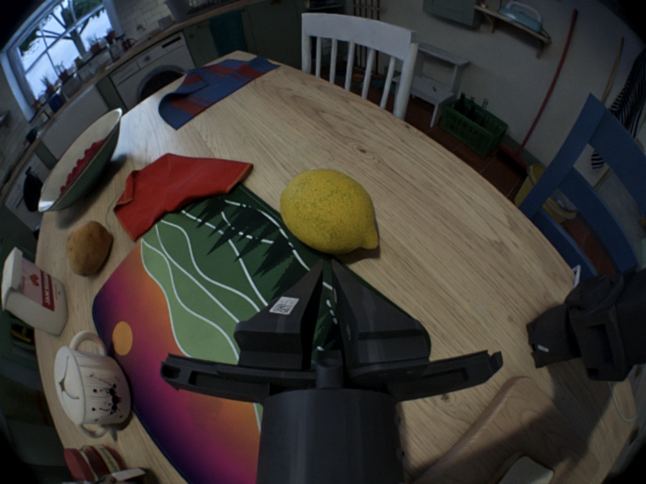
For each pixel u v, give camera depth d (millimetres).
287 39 1583
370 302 109
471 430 143
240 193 292
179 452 147
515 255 229
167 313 223
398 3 1199
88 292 241
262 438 67
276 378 88
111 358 184
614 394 94
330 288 228
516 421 127
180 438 156
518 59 861
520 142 1261
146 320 219
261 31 1397
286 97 405
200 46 1210
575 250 285
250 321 94
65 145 892
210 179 290
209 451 152
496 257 230
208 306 226
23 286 132
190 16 1024
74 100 926
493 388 166
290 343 95
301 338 97
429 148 315
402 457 59
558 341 134
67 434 113
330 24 478
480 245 239
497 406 143
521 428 122
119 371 176
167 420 165
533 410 128
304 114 370
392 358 86
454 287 220
